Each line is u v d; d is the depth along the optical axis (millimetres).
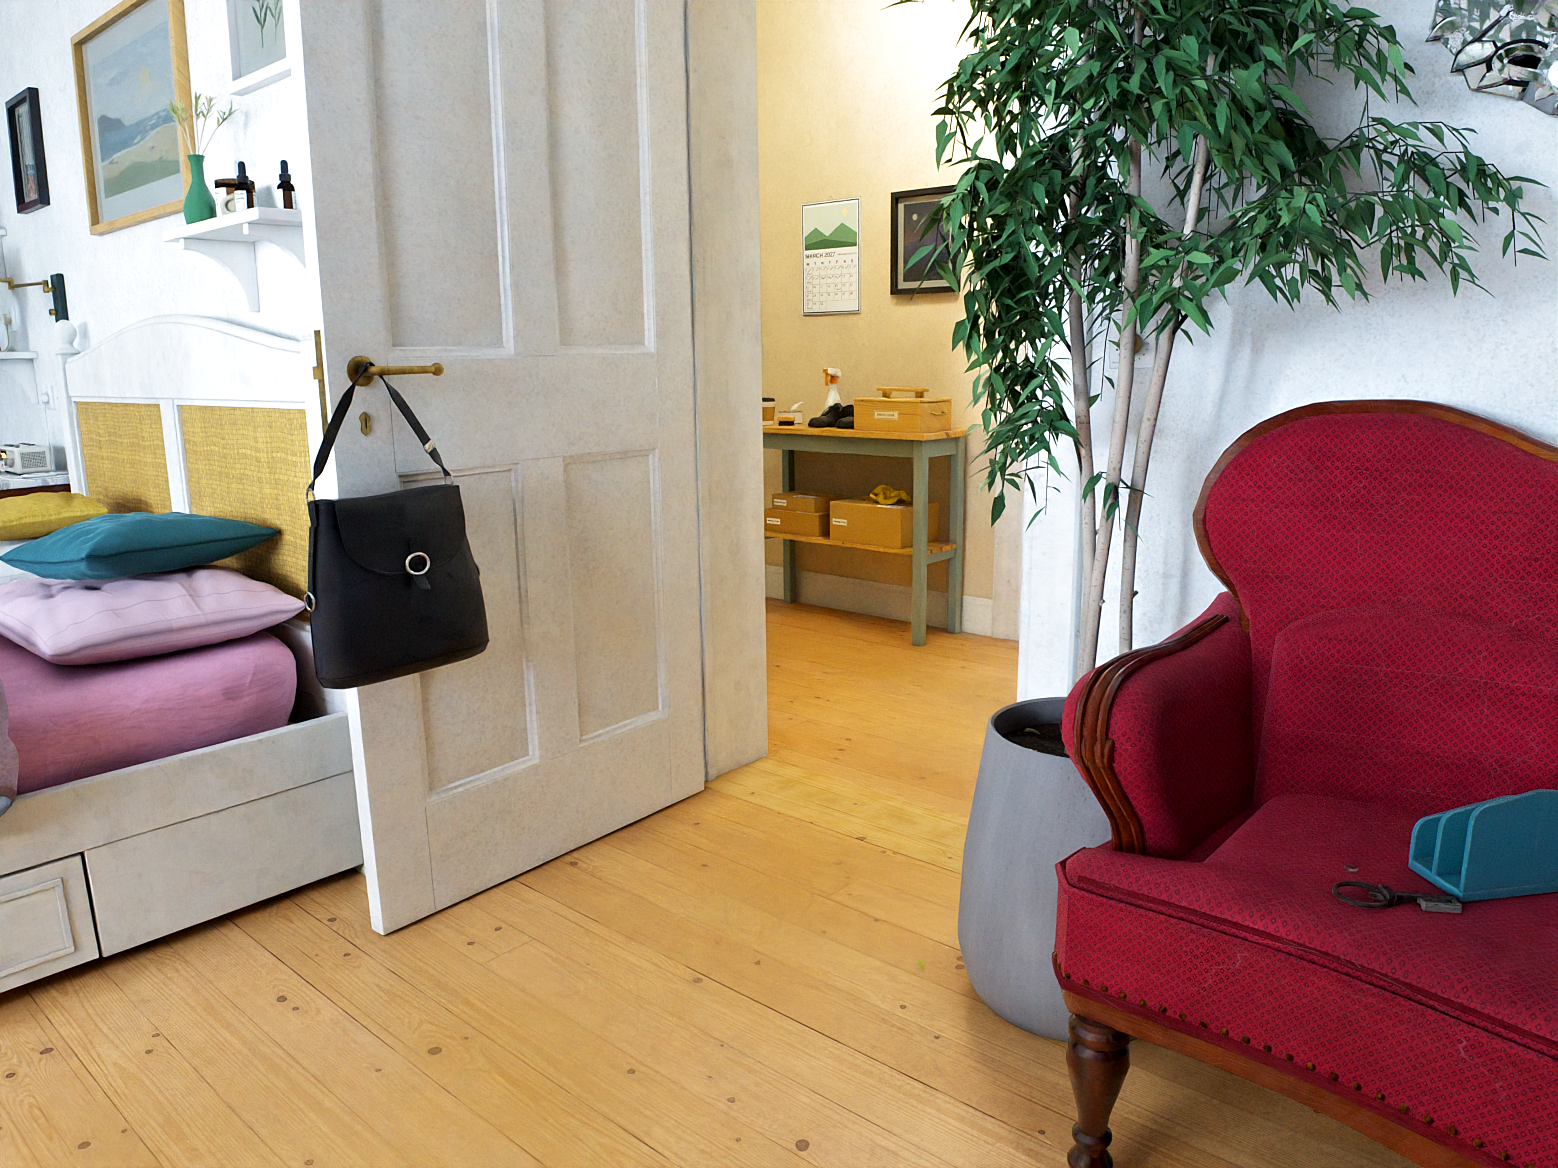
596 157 2203
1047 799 1617
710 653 2715
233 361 2309
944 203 1453
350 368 1829
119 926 1905
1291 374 1660
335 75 1745
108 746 1889
